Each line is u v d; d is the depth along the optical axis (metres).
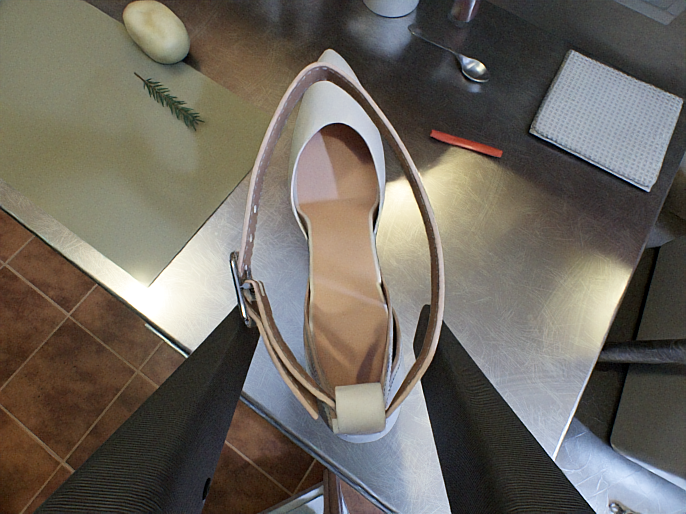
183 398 0.061
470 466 0.060
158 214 0.360
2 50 0.414
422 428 0.310
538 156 0.399
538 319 0.343
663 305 0.458
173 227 0.356
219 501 1.050
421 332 0.098
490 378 0.324
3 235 1.271
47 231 0.351
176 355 1.169
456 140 0.395
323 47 0.435
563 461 0.431
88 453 1.075
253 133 0.393
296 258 0.353
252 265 0.349
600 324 0.343
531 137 0.406
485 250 0.362
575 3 0.418
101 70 0.411
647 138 0.400
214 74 0.417
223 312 0.334
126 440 0.053
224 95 0.406
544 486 0.051
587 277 0.357
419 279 0.350
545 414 0.317
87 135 0.384
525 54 0.443
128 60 0.417
